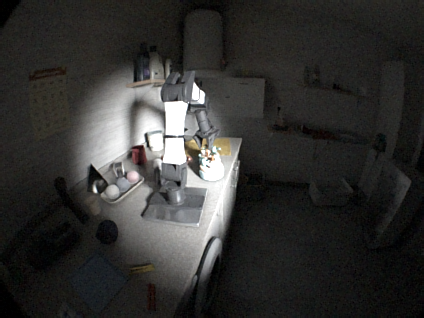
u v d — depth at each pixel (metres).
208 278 0.500
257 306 0.745
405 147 1.039
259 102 1.679
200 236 0.420
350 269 0.832
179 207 0.508
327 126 1.732
